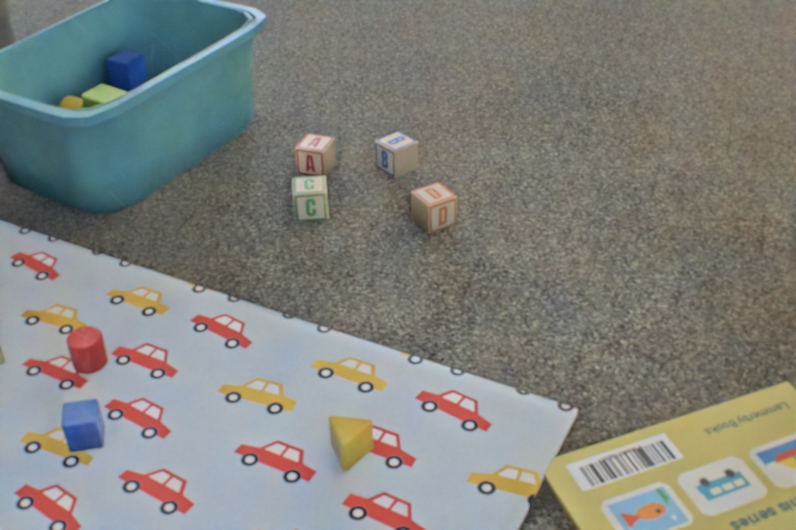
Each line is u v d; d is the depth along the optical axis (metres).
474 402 0.925
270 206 1.222
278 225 1.187
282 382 0.955
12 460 0.880
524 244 1.144
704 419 0.899
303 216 1.186
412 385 0.945
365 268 1.114
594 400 0.935
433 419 0.909
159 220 1.203
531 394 0.932
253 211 1.213
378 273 1.105
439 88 1.473
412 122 1.389
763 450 0.865
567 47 1.585
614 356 0.985
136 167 1.208
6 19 1.519
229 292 1.084
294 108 1.432
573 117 1.391
